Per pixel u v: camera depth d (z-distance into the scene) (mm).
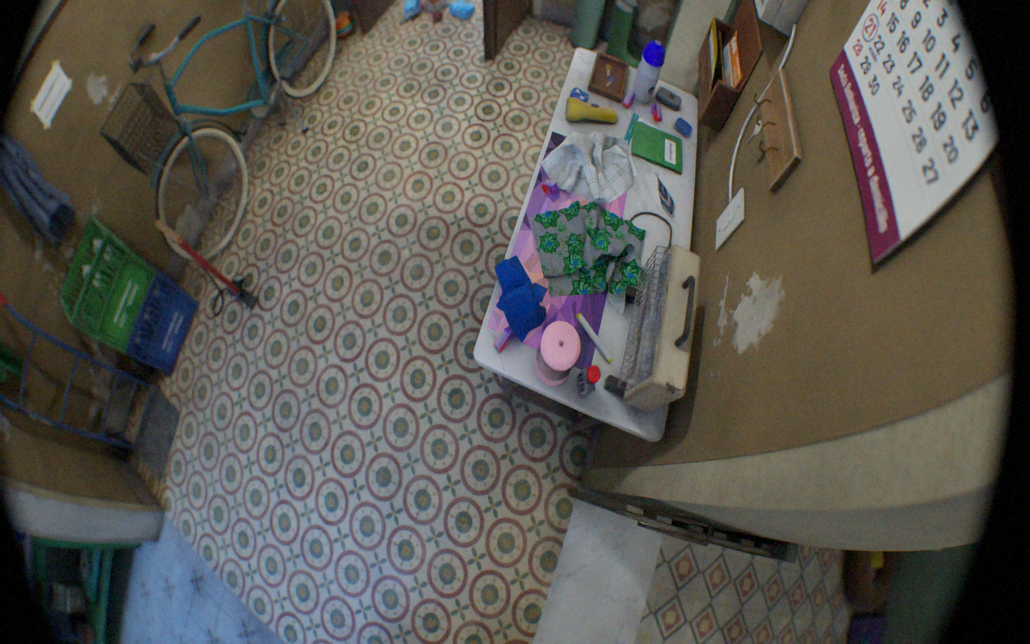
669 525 697
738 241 623
